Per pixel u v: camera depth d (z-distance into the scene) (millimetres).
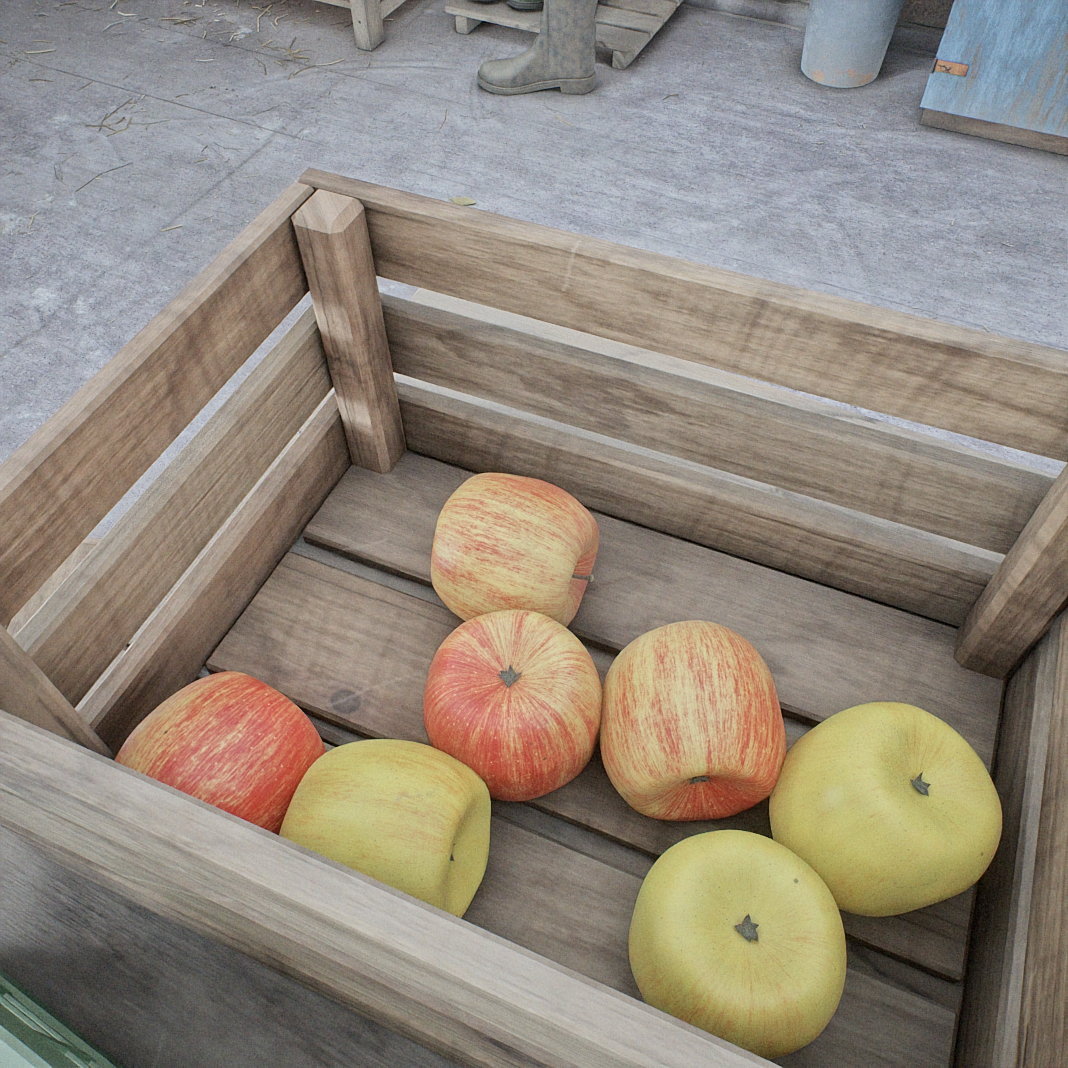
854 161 2127
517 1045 264
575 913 378
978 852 326
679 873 321
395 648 454
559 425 558
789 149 2161
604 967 366
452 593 421
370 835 326
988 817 334
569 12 2172
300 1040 361
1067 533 360
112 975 376
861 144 2169
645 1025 211
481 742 357
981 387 357
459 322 452
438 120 2260
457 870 359
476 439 507
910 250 1925
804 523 452
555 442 485
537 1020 219
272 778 351
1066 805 323
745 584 474
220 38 2526
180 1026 365
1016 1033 317
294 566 485
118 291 1879
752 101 2293
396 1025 338
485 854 372
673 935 309
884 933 372
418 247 420
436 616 465
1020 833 360
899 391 374
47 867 403
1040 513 377
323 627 462
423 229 411
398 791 333
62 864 389
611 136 2206
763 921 318
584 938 372
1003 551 414
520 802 415
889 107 2265
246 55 2467
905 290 1848
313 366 462
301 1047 360
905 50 2433
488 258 409
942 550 439
